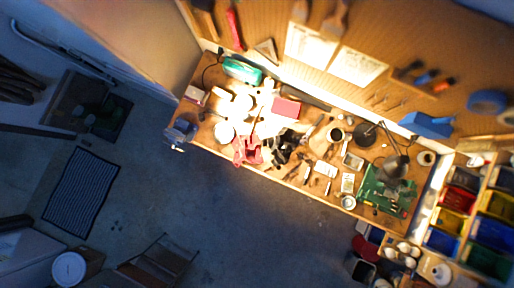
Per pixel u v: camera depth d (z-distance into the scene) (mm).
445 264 1229
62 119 2253
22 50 1750
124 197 2498
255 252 2463
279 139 1560
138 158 2531
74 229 2465
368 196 1544
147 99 2580
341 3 696
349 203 1609
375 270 2174
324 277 2447
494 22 587
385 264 2459
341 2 694
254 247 2467
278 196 2508
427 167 1639
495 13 586
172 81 1552
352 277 2224
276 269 2451
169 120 2564
